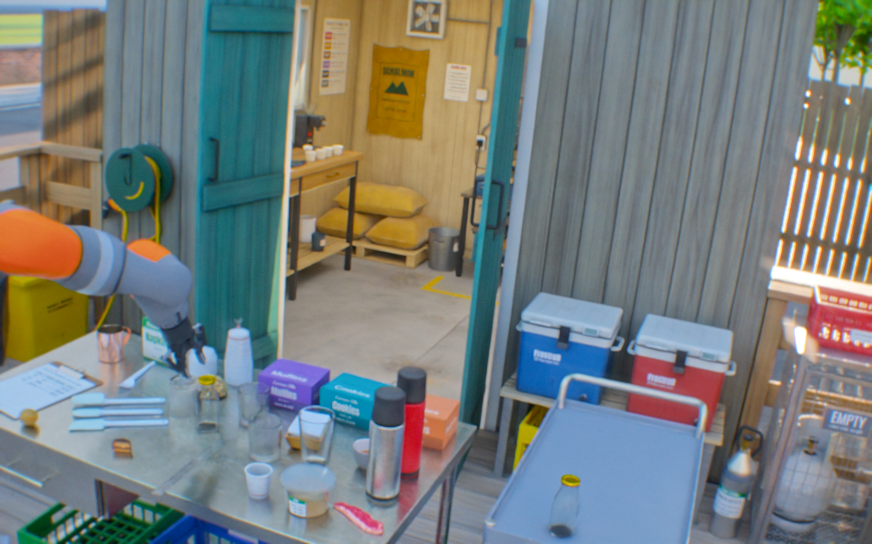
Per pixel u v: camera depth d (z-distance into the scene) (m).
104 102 4.428
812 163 7.377
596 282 3.762
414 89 7.034
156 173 4.300
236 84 3.682
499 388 4.065
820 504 3.306
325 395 2.225
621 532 1.869
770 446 3.597
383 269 6.527
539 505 1.953
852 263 7.481
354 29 6.962
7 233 1.419
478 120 6.930
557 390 3.538
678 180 3.516
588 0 3.437
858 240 7.407
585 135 3.602
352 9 6.845
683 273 3.615
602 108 3.545
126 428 2.061
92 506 1.938
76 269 1.564
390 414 1.811
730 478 3.296
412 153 7.207
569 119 3.606
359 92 7.220
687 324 3.532
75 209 5.224
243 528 1.761
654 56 3.409
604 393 3.664
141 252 1.797
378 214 7.090
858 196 7.304
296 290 5.647
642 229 3.627
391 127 7.192
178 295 1.807
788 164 3.337
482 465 3.806
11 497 3.089
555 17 3.504
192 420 2.147
